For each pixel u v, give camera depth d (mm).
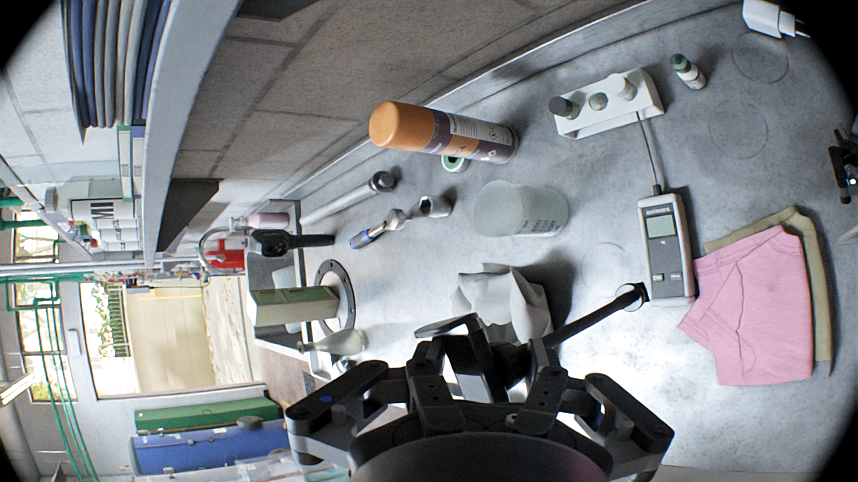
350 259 977
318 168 961
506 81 552
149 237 490
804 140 257
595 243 486
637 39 395
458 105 637
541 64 496
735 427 325
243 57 429
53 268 1554
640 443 120
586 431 157
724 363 340
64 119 432
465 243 671
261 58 441
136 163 285
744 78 298
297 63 472
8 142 413
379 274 879
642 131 404
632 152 433
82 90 137
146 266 859
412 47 466
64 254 3599
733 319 325
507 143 560
